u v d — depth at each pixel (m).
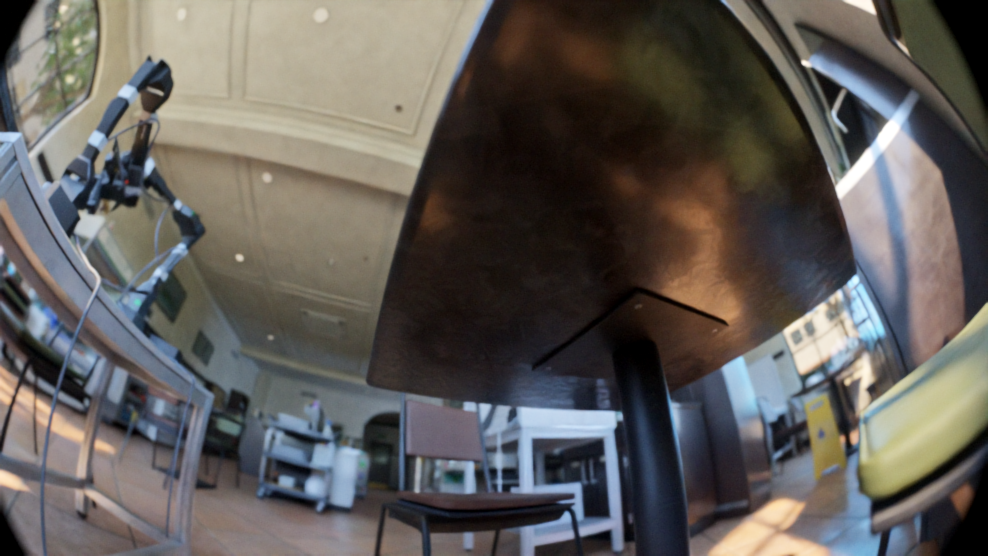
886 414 0.065
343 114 2.361
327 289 4.585
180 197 2.808
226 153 2.468
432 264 0.285
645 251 0.267
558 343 0.420
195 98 1.834
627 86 0.148
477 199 0.225
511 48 0.136
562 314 0.357
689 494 1.228
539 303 0.338
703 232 0.242
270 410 7.868
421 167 0.207
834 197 0.178
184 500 0.409
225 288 4.582
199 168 2.533
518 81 0.152
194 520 0.726
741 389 1.608
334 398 9.096
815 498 0.676
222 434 4.943
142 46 1.049
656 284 0.309
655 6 0.104
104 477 0.436
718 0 0.088
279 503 2.098
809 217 0.207
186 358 4.001
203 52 1.481
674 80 0.139
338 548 1.203
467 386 0.571
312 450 2.972
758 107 0.137
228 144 2.191
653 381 0.369
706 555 0.743
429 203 0.228
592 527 1.225
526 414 1.475
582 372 0.502
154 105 0.314
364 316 5.242
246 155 2.339
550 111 0.167
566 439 1.878
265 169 2.735
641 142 0.179
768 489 1.175
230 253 3.811
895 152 0.185
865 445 0.059
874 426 0.069
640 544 0.261
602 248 0.266
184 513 0.387
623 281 0.305
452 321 0.370
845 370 1.210
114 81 0.968
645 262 0.280
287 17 1.513
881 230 0.258
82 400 0.315
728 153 0.173
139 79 0.232
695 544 0.939
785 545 0.456
